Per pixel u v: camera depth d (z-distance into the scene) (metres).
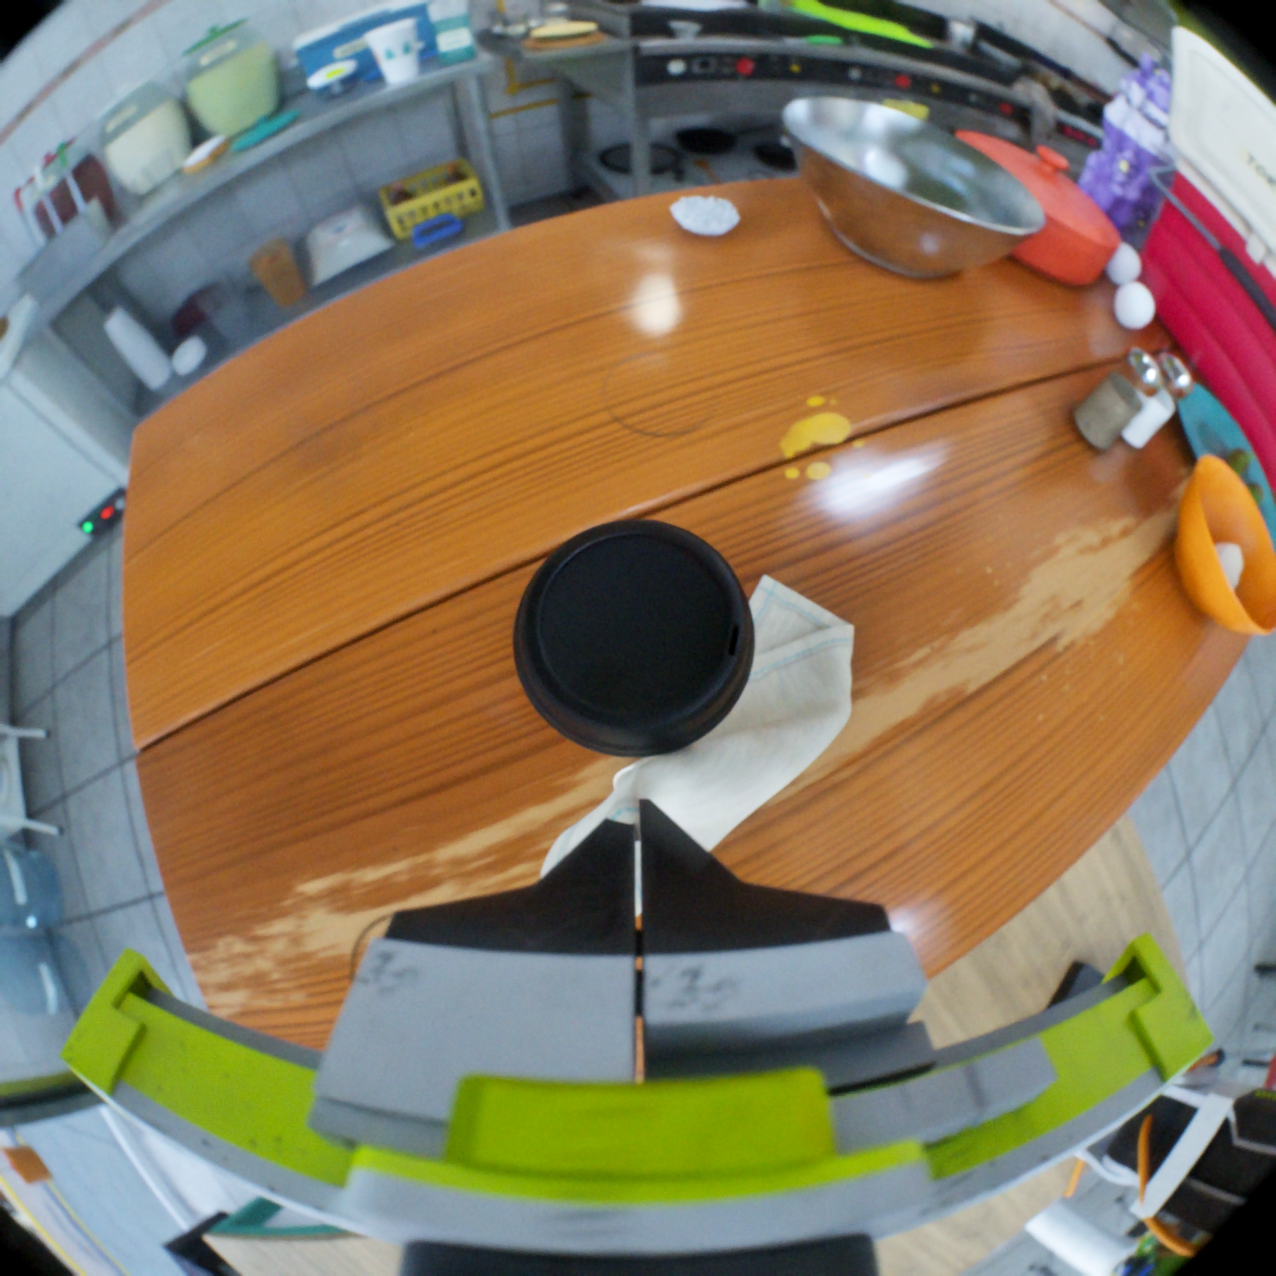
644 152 1.145
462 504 0.279
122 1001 0.053
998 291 0.331
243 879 0.225
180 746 0.246
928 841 0.224
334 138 1.160
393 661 0.256
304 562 0.273
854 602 0.258
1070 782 0.226
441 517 0.277
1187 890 0.953
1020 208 0.264
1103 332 0.326
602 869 0.096
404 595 0.265
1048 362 0.308
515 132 1.446
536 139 1.505
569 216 0.354
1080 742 0.231
